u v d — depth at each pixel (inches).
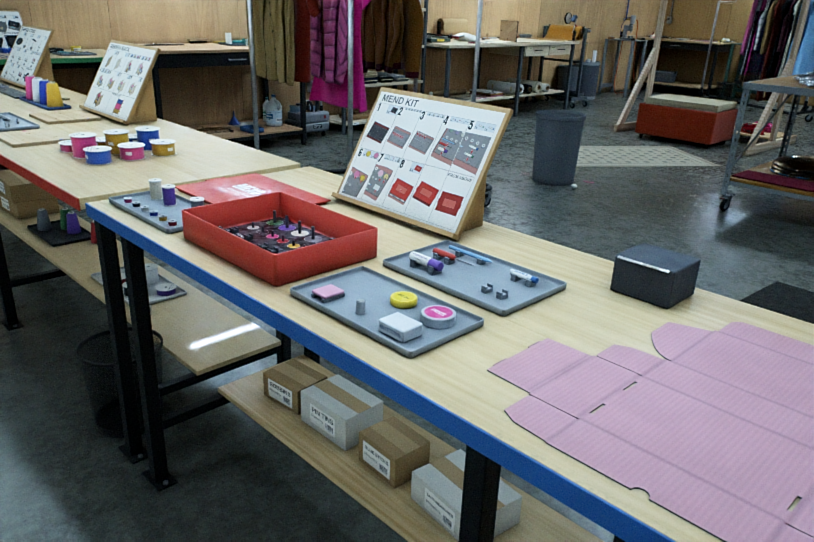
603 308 49.18
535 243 61.87
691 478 31.66
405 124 68.83
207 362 89.75
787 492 31.05
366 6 191.86
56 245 126.82
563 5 395.21
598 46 433.19
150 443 78.29
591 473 31.86
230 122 260.02
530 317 47.31
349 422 72.45
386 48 190.64
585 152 267.48
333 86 191.87
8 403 94.53
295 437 75.34
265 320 47.82
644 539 29.00
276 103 258.26
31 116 108.77
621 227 179.62
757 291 141.45
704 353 43.13
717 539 28.28
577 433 34.56
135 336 73.62
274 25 168.33
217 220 61.33
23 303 123.79
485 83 367.12
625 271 51.02
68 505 76.58
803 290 142.91
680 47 443.82
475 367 40.58
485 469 38.68
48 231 134.01
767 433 35.27
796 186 185.19
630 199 205.89
